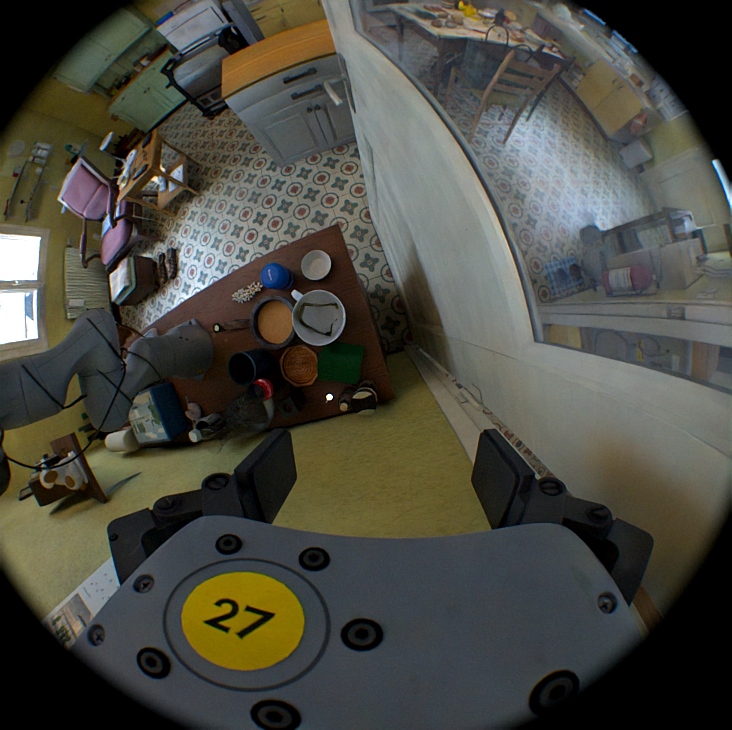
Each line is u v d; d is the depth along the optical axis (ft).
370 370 1.843
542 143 3.292
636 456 0.183
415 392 1.925
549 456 0.539
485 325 0.904
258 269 1.862
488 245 0.651
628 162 2.268
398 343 4.636
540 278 3.983
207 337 1.985
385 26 2.795
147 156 2.770
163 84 2.753
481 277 0.792
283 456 0.318
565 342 4.042
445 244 1.044
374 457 1.158
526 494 0.183
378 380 1.845
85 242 3.458
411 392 1.960
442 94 3.509
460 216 0.752
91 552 0.402
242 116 2.492
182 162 4.052
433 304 1.914
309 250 1.782
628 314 1.536
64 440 0.977
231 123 4.364
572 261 3.743
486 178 0.585
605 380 0.295
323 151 4.248
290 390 1.963
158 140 2.894
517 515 0.175
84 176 2.181
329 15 0.393
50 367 0.543
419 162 0.859
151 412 1.895
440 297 1.515
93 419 0.862
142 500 1.061
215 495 0.191
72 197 2.346
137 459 2.064
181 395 2.180
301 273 1.816
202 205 4.823
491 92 2.016
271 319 1.843
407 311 3.964
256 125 2.840
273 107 2.539
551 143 3.217
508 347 0.740
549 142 3.225
